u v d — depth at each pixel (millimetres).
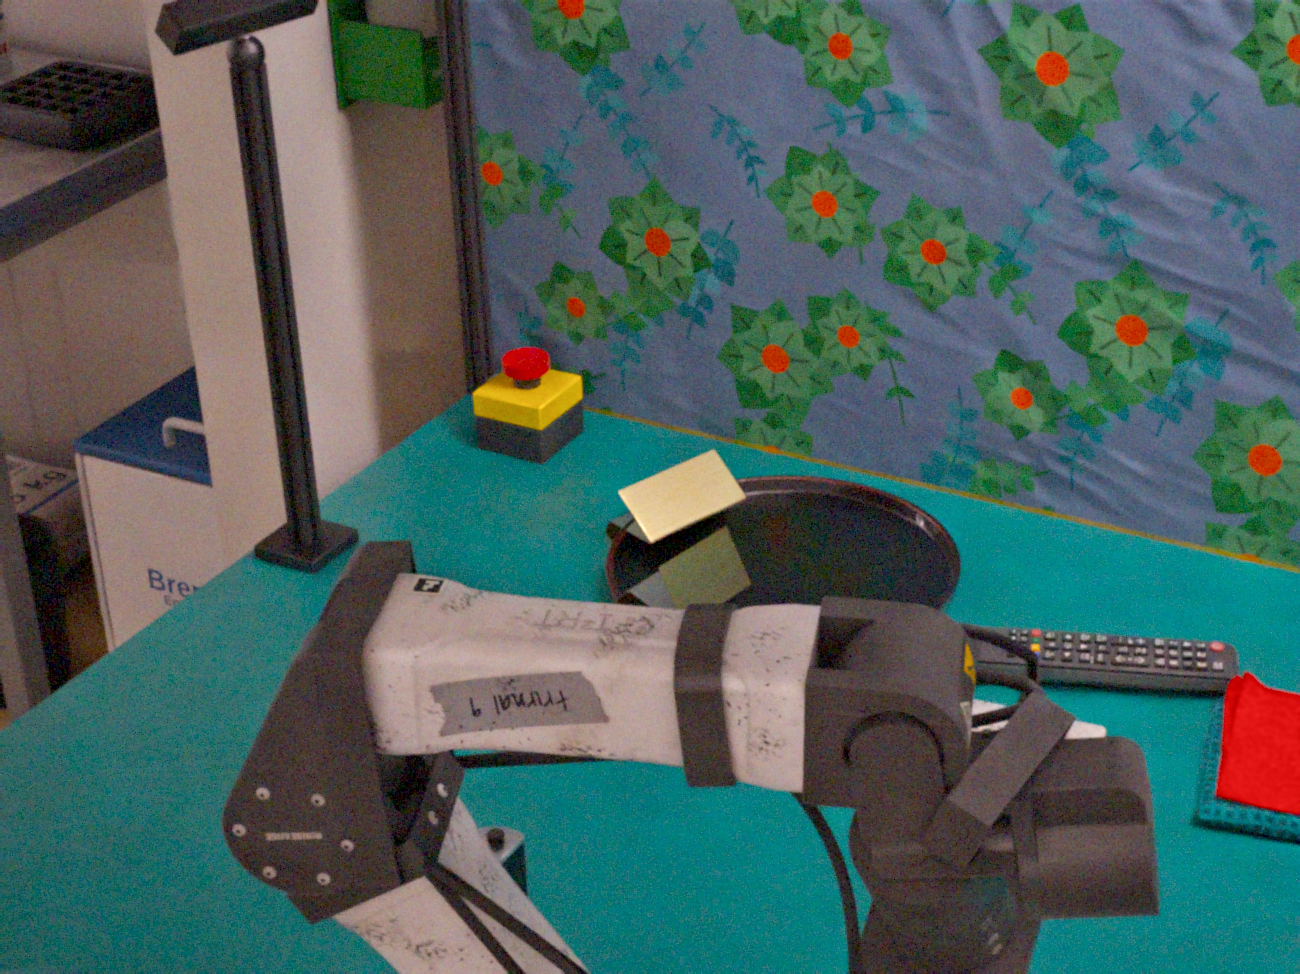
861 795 907
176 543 2601
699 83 1833
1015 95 1700
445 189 2226
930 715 891
